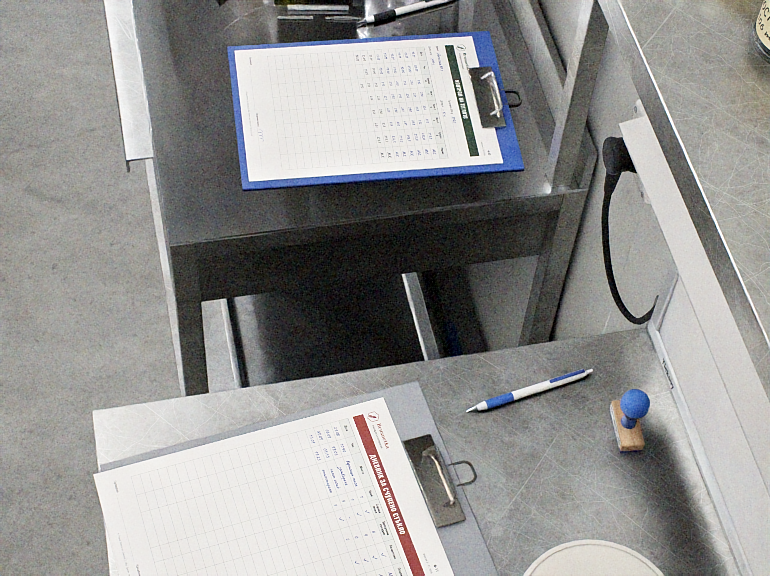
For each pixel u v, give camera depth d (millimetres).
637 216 1555
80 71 2938
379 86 1743
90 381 2506
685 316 1315
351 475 1406
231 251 1625
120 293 2620
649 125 1139
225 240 1607
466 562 1359
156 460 1403
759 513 1211
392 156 1678
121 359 2536
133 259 2666
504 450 1436
